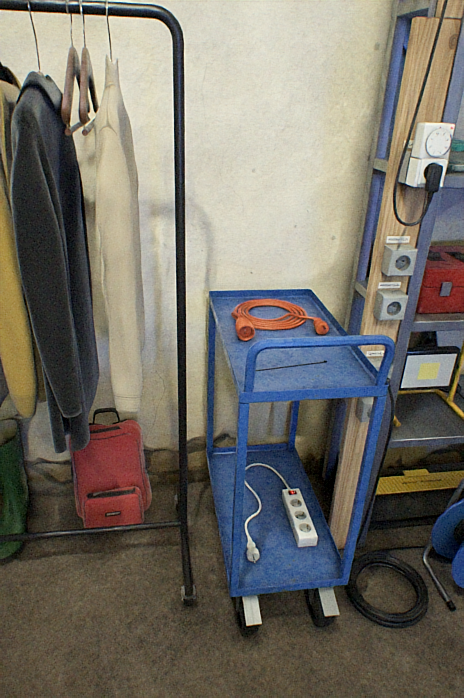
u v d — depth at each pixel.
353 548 1.370
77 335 1.298
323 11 1.358
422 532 1.846
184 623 1.501
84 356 1.340
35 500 1.923
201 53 1.360
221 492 1.747
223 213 1.564
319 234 1.639
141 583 1.617
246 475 1.829
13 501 1.739
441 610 1.567
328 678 1.374
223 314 1.526
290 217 1.599
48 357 1.062
